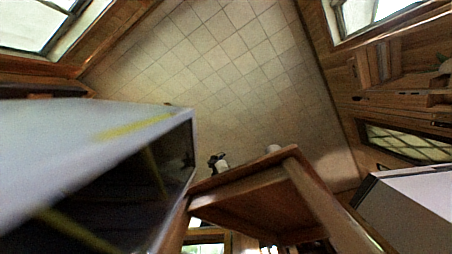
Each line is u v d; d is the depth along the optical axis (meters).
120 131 0.188
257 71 1.653
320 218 0.248
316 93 1.871
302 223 0.873
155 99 1.810
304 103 1.959
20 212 0.088
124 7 1.110
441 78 0.766
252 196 0.613
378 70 0.921
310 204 0.280
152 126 0.224
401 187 0.643
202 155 2.534
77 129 0.172
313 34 1.375
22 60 1.003
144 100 1.811
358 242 0.197
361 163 2.658
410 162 1.522
